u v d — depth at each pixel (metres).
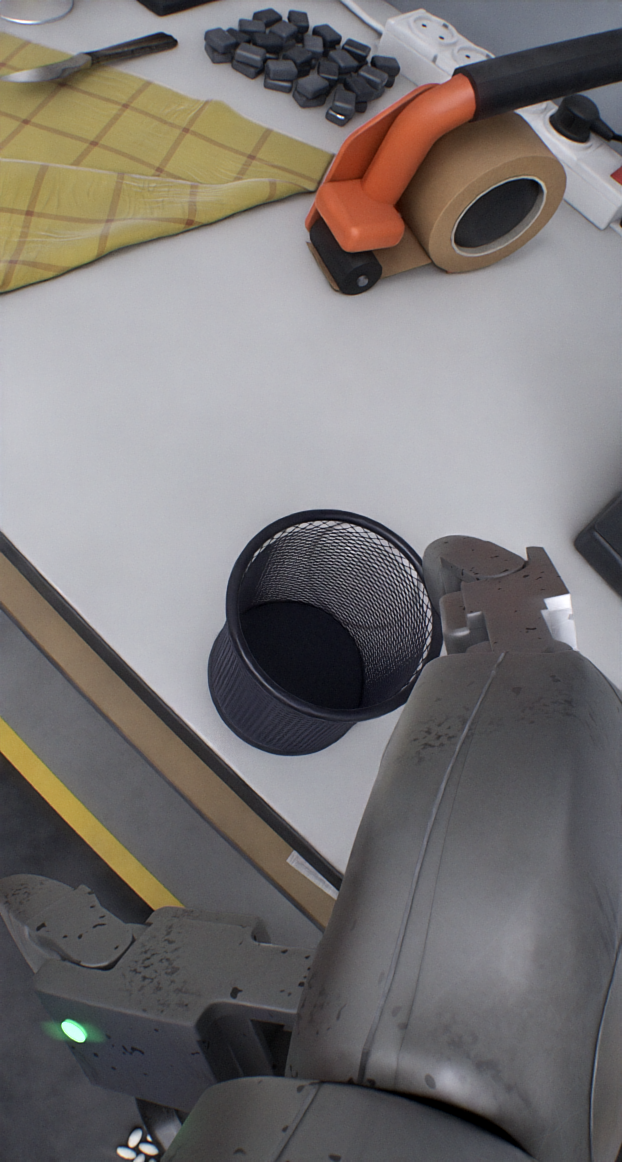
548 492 0.493
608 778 0.108
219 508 0.427
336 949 0.095
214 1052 0.111
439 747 0.112
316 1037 0.086
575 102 0.575
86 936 0.131
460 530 0.463
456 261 0.531
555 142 0.596
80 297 0.458
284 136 0.564
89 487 0.411
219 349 0.469
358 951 0.093
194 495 0.426
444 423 0.492
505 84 0.400
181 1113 0.461
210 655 0.391
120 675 0.401
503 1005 0.082
